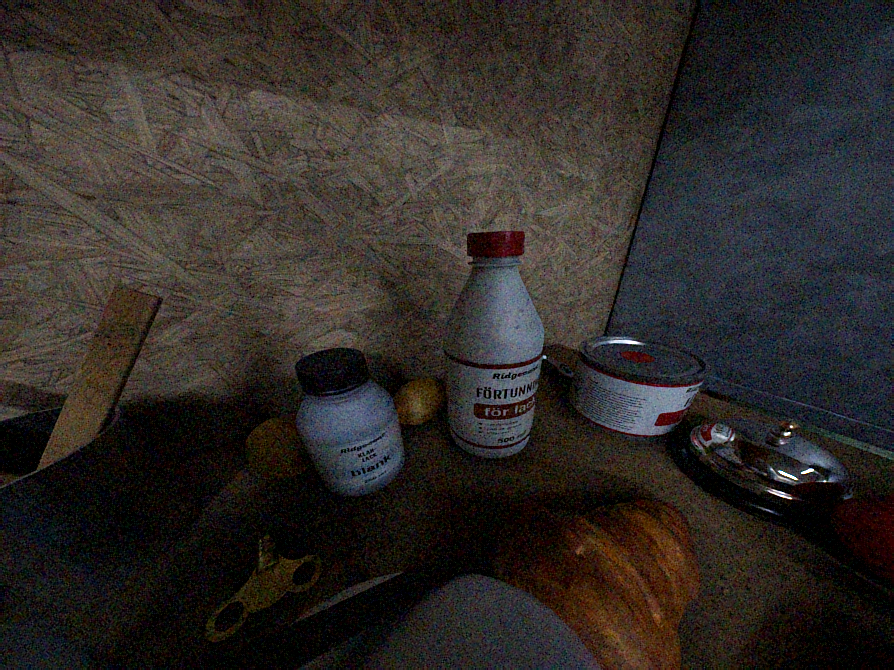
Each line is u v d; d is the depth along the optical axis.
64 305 0.153
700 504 0.164
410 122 0.199
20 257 0.139
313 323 0.225
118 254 0.155
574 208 0.317
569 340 0.434
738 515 0.157
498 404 0.171
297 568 0.135
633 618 0.086
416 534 0.153
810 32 0.231
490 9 0.193
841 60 0.224
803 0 0.229
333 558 0.143
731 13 0.262
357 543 0.149
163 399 0.196
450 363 0.174
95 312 0.160
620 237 0.385
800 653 0.105
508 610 0.053
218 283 0.183
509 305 0.148
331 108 0.174
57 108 0.126
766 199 0.279
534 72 0.228
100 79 0.129
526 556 0.109
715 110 0.290
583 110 0.267
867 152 0.227
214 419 0.219
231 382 0.213
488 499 0.172
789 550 0.139
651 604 0.095
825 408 0.290
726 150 0.292
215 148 0.156
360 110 0.181
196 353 0.194
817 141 0.245
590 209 0.331
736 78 0.271
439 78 0.196
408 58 0.182
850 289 0.254
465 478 0.187
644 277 0.397
